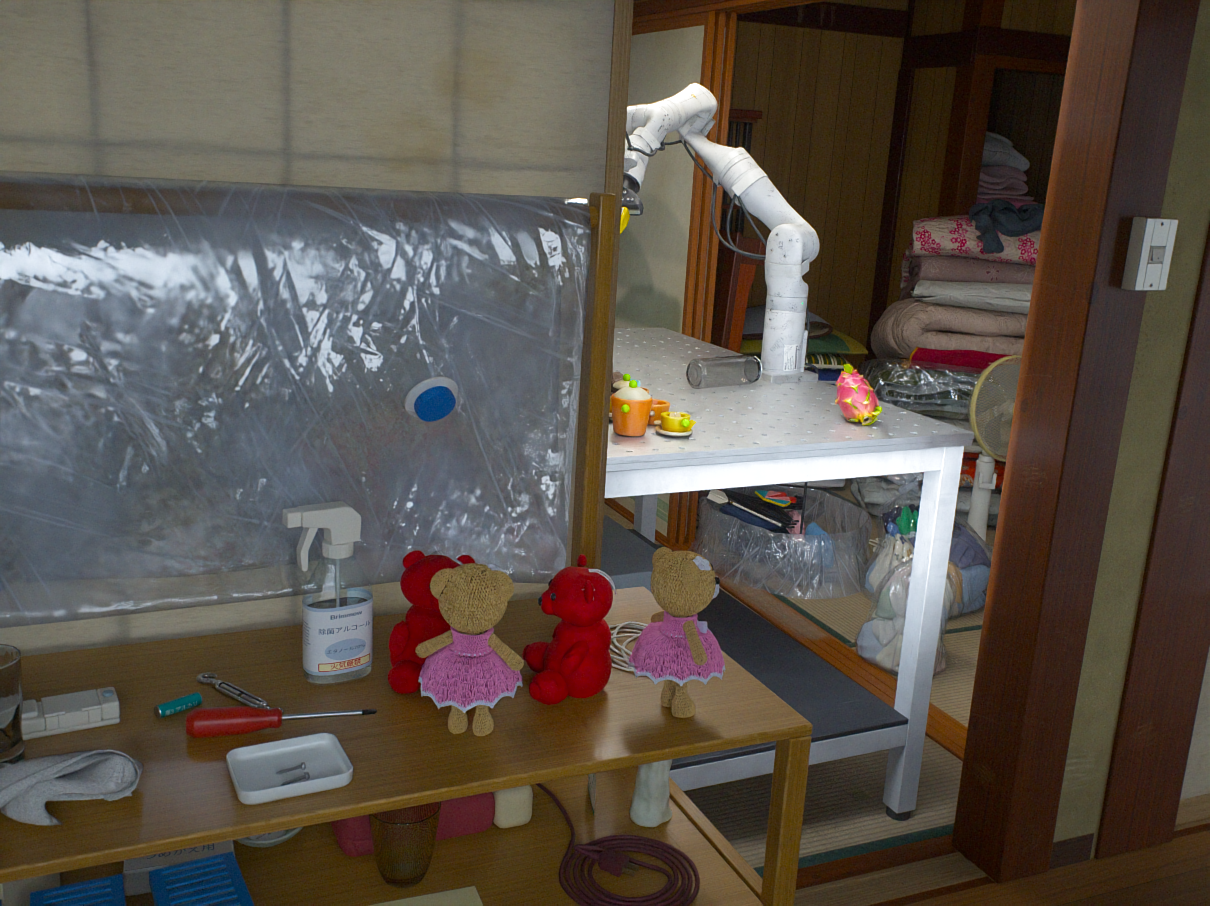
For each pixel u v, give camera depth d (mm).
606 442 1721
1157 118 1939
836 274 5868
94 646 1499
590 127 1592
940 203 5521
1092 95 1958
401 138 1494
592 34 1561
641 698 1385
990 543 4308
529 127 1558
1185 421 2150
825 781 2596
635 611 1644
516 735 1283
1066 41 5414
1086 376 2023
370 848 1445
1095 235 1965
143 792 1137
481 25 1499
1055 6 5386
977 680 2282
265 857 1447
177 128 1387
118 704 1257
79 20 1320
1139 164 1949
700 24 3685
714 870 1471
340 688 1368
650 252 4088
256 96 1412
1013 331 4454
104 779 1105
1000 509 2199
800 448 2088
